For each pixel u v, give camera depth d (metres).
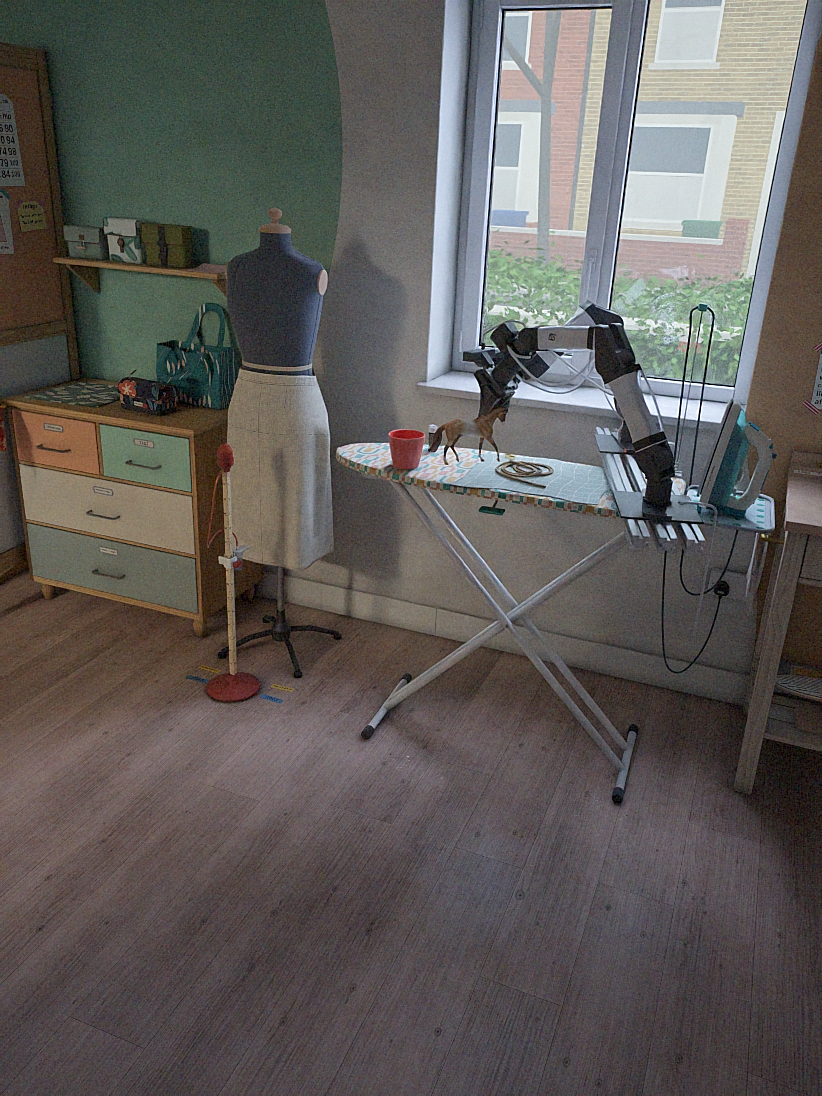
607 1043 1.945
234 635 3.089
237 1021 1.955
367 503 3.521
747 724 2.673
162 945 2.133
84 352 3.787
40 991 2.009
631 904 2.313
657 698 3.231
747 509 2.472
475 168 3.176
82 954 2.102
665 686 3.292
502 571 3.400
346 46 2.975
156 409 3.269
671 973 2.121
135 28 3.228
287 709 3.064
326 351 3.368
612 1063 1.903
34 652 3.349
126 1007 1.978
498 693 3.214
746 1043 1.964
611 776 2.798
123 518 3.404
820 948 2.214
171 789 2.653
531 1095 1.830
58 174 3.521
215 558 3.435
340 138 3.082
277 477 3.059
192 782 2.686
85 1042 1.900
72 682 3.169
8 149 3.299
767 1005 2.055
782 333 2.774
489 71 3.056
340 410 3.429
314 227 3.223
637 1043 1.949
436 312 3.225
